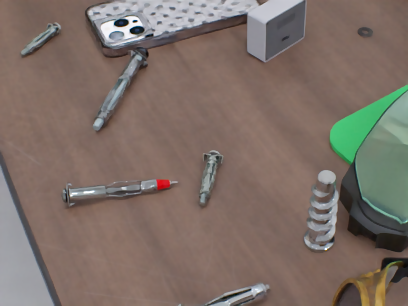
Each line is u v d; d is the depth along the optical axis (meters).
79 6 0.686
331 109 0.568
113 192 0.501
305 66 0.608
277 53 0.619
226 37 0.641
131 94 0.589
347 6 0.672
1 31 0.662
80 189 0.499
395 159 0.479
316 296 0.445
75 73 0.612
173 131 0.556
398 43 0.628
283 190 0.509
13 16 0.679
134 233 0.486
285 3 0.602
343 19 0.656
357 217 0.467
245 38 0.639
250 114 0.567
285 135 0.549
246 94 0.584
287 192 0.507
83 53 0.632
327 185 0.431
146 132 0.556
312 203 0.446
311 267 0.461
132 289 0.453
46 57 0.630
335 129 0.546
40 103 0.585
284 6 0.599
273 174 0.520
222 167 0.527
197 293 0.450
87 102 0.584
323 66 0.607
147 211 0.499
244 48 0.628
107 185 0.503
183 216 0.495
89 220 0.495
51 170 0.530
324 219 0.448
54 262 0.470
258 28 0.594
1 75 0.614
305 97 0.579
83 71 0.613
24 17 0.677
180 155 0.537
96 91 0.593
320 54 0.619
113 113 0.573
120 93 0.580
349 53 0.619
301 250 0.471
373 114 0.557
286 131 0.552
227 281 0.455
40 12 0.682
